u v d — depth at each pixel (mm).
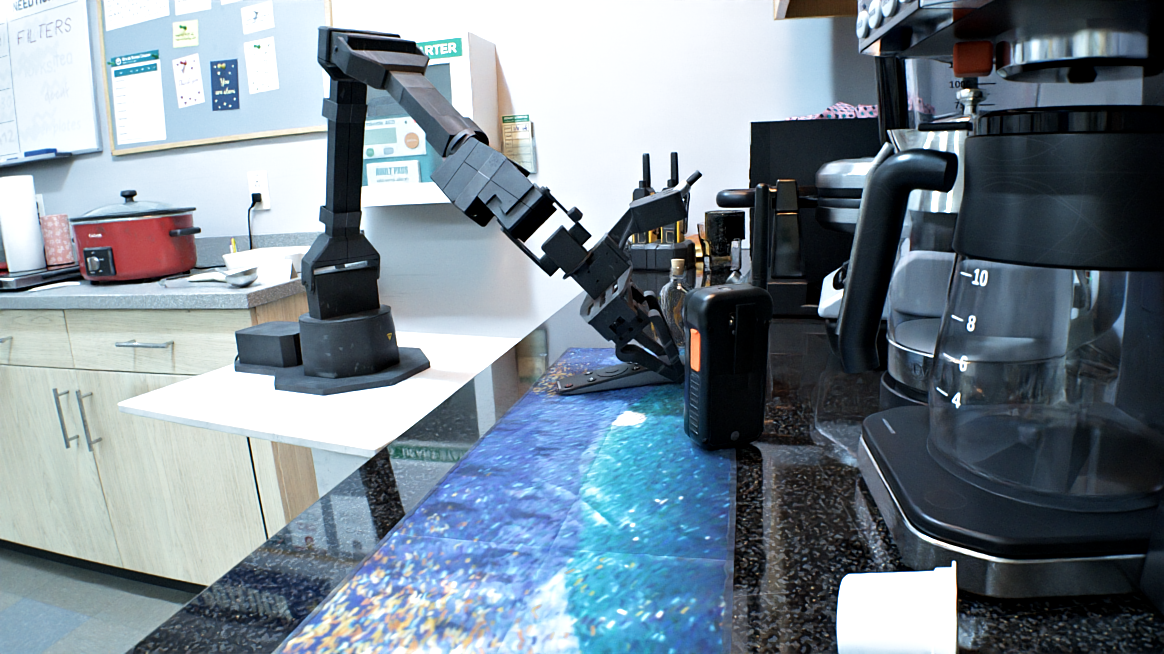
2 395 1723
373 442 656
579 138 1719
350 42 702
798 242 906
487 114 1670
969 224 337
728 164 1653
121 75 1971
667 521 393
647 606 314
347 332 845
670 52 1626
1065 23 284
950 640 227
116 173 2064
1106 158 274
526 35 1692
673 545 367
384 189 1666
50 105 2060
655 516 400
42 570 1887
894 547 349
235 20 1846
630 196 1722
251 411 759
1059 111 283
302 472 1633
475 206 656
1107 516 291
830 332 667
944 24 305
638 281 1262
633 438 521
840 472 444
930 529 308
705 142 1654
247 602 324
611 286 613
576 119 1710
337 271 869
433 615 313
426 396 793
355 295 889
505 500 429
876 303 421
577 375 658
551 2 1661
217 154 1962
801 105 1586
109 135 2021
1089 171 279
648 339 676
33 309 1621
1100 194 278
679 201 593
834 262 1078
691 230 1707
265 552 372
